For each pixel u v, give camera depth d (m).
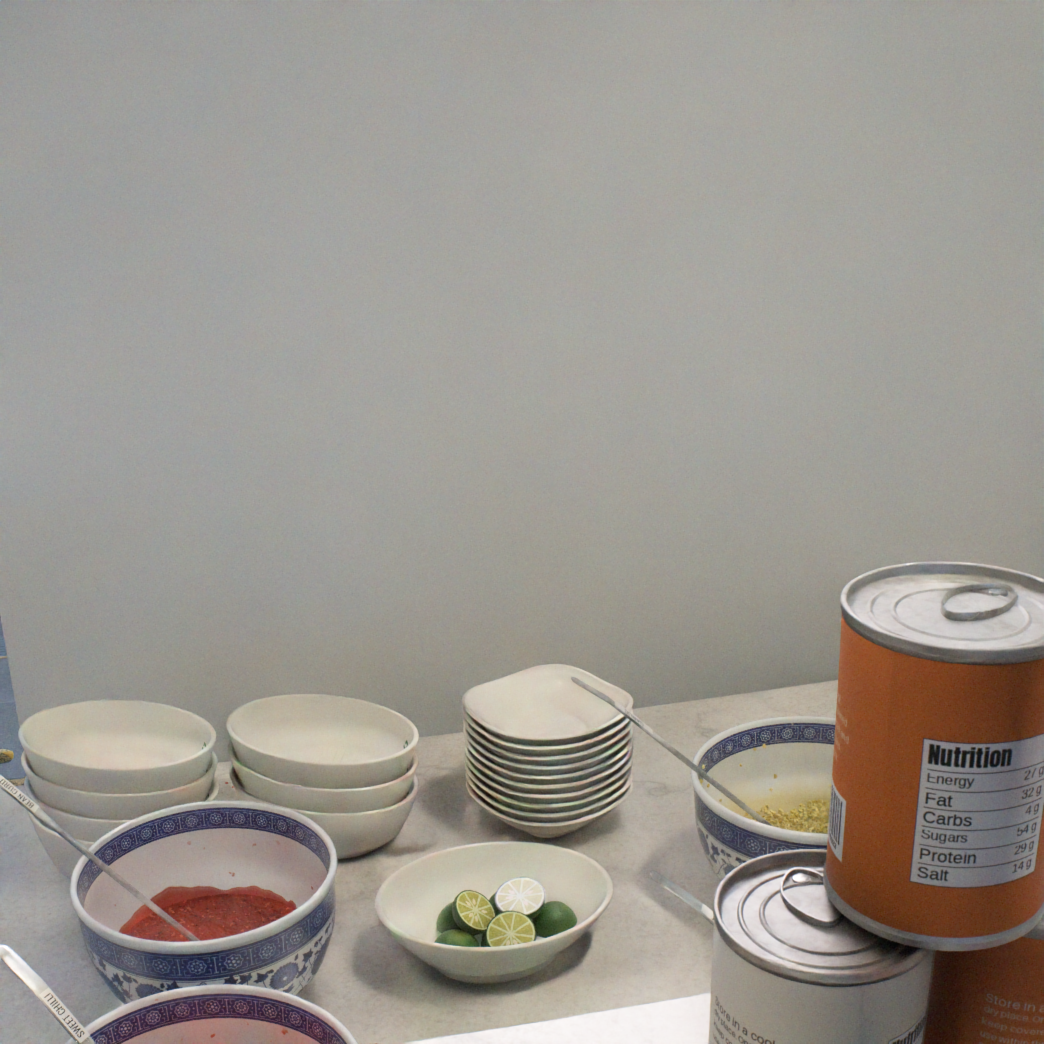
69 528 1.204
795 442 1.286
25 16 1.067
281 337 1.180
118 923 0.917
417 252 1.176
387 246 1.170
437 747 1.217
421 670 1.298
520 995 0.878
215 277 1.156
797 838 0.852
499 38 1.130
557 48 1.139
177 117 1.111
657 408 1.253
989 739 0.388
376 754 1.072
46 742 1.043
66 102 1.093
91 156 1.110
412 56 1.124
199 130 1.117
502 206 1.174
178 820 0.947
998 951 0.429
